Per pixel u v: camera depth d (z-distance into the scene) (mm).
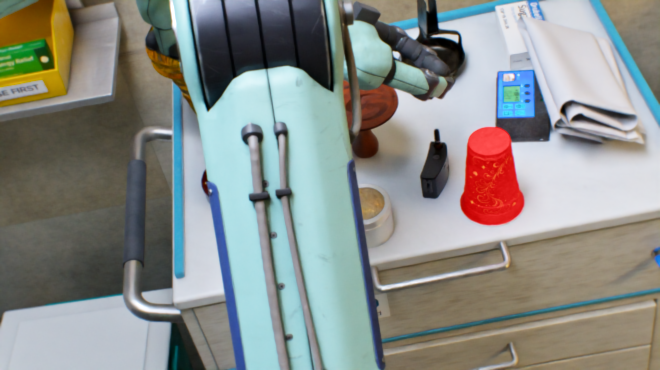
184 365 1831
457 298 1230
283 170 544
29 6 1457
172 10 560
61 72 1369
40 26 1480
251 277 560
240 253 564
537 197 1184
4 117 1383
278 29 541
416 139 1292
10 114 1381
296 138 550
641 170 1188
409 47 1099
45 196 1794
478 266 1189
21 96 1374
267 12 539
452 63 1377
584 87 1178
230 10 538
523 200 1179
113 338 1707
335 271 559
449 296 1225
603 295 1261
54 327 1747
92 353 1691
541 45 1247
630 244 1192
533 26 1288
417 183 1234
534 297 1247
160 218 1866
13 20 1469
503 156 1101
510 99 1281
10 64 1408
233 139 553
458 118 1307
